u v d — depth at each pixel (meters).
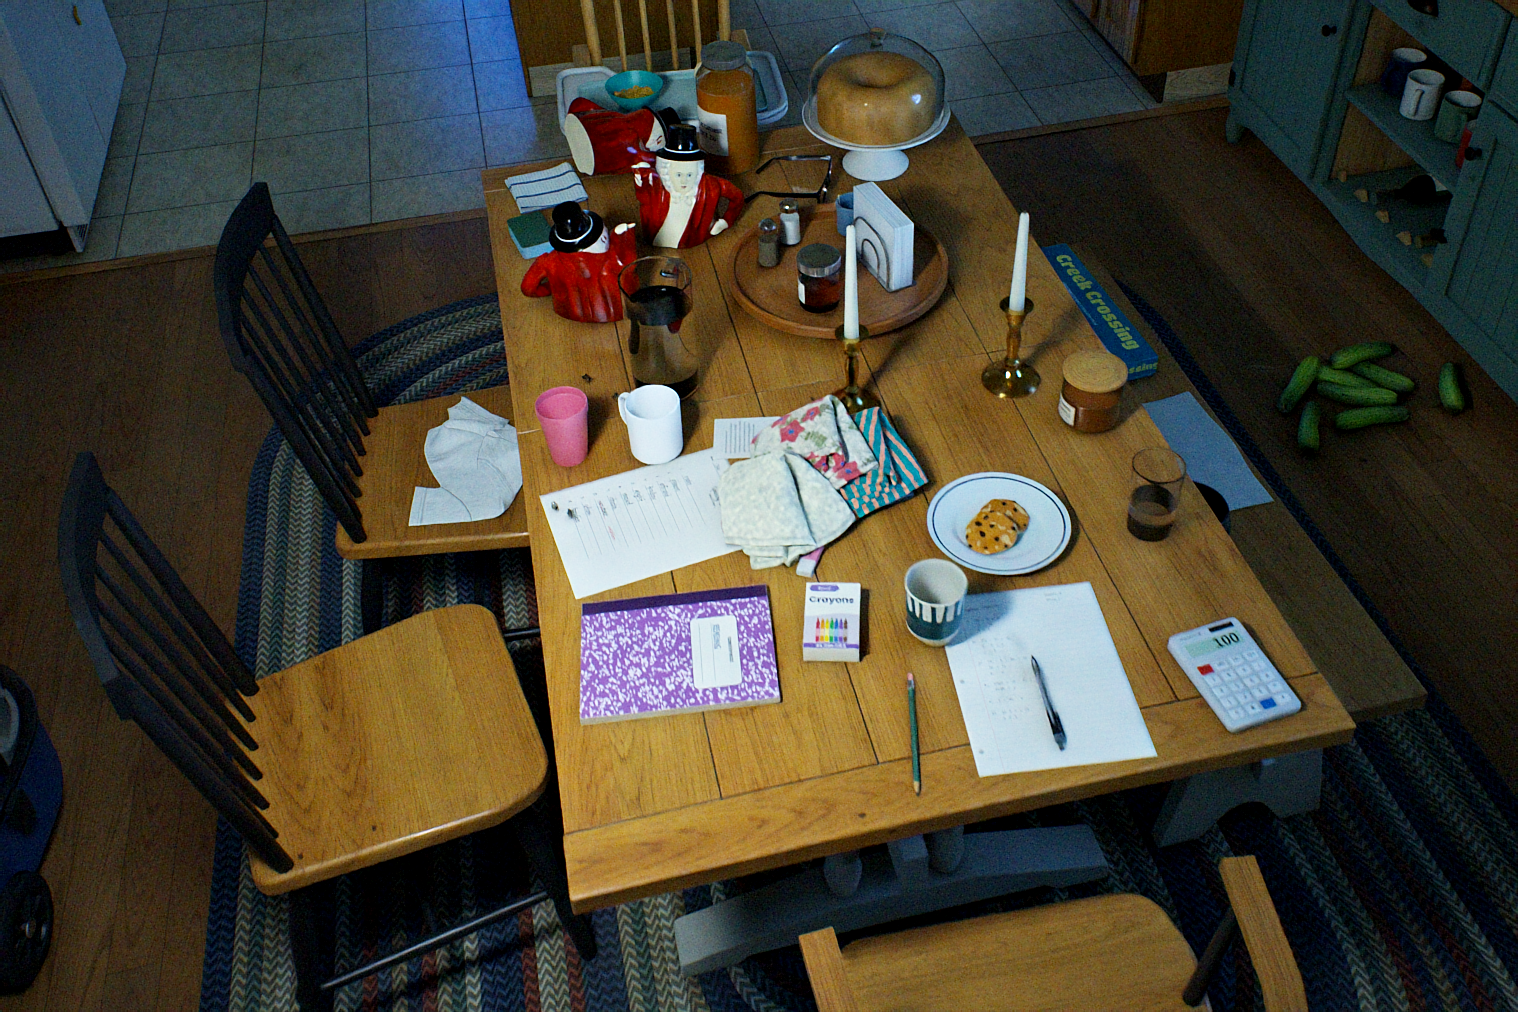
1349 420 3.291
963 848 2.360
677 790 1.743
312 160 4.350
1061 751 1.771
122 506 1.991
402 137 4.444
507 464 2.612
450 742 2.167
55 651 2.926
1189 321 3.645
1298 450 3.275
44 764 2.503
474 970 2.380
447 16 5.073
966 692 1.841
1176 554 2.015
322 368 3.590
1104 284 3.002
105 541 1.937
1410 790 2.595
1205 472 2.563
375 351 3.627
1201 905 2.435
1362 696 2.193
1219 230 3.949
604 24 4.521
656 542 2.055
